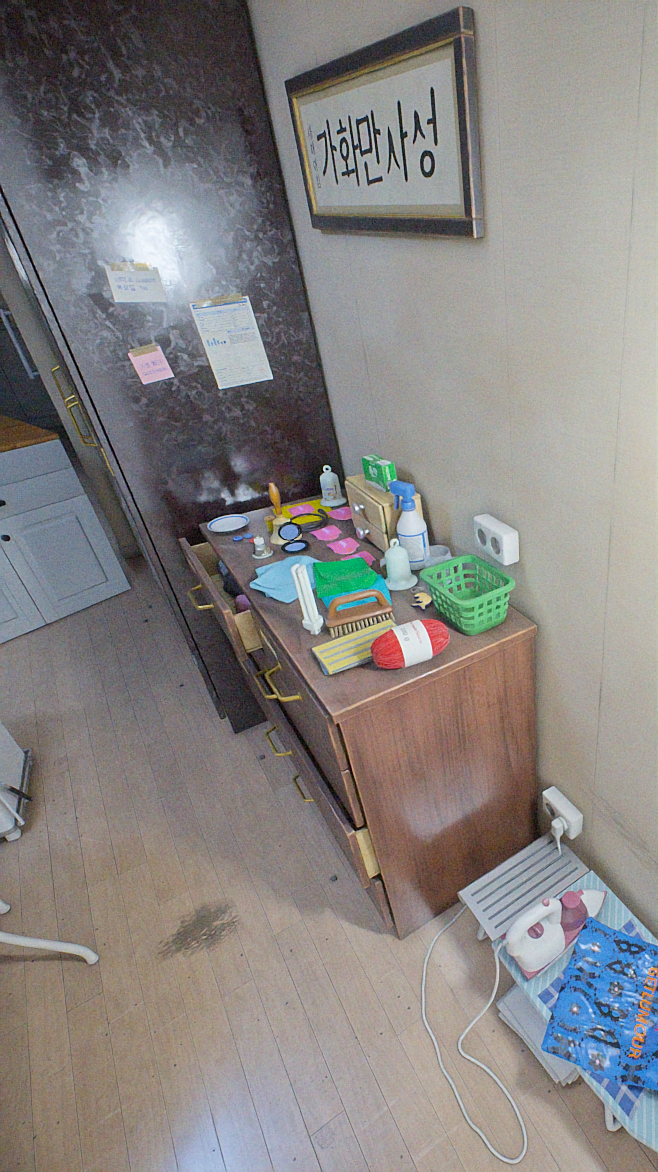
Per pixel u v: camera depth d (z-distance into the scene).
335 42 1.126
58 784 1.982
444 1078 1.302
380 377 1.495
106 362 1.475
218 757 2.078
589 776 1.373
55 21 1.189
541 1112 1.252
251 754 2.089
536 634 1.331
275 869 1.720
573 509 1.059
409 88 0.979
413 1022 1.393
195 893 1.661
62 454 2.609
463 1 0.840
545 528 1.151
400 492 1.401
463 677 1.243
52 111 1.239
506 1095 1.274
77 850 1.775
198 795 1.942
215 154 1.424
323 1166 1.182
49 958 1.517
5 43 1.164
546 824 1.681
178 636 2.678
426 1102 1.267
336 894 1.656
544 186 0.844
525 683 1.378
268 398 1.733
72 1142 1.215
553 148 0.807
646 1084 1.091
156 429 1.601
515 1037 1.366
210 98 1.375
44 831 1.831
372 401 1.587
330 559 1.545
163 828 1.838
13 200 1.262
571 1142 1.211
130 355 1.497
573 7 0.708
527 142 0.839
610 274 0.807
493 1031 1.376
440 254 1.102
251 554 1.570
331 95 1.176
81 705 2.303
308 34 1.190
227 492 1.781
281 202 1.543
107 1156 1.197
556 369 0.962
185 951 1.530
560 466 1.044
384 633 1.148
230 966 1.499
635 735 1.161
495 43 0.821
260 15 1.318
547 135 0.807
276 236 1.569
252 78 1.403
